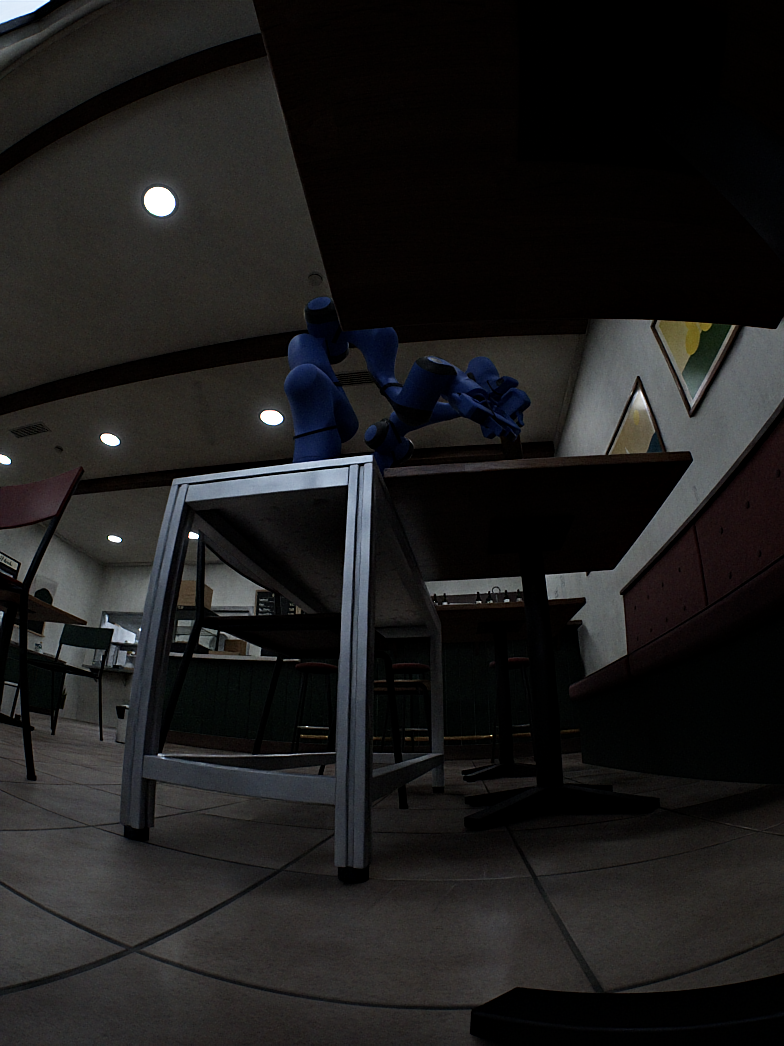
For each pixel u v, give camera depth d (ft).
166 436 14.424
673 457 3.069
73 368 11.270
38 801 1.965
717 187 0.698
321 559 3.708
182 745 12.541
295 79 1.088
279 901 1.293
